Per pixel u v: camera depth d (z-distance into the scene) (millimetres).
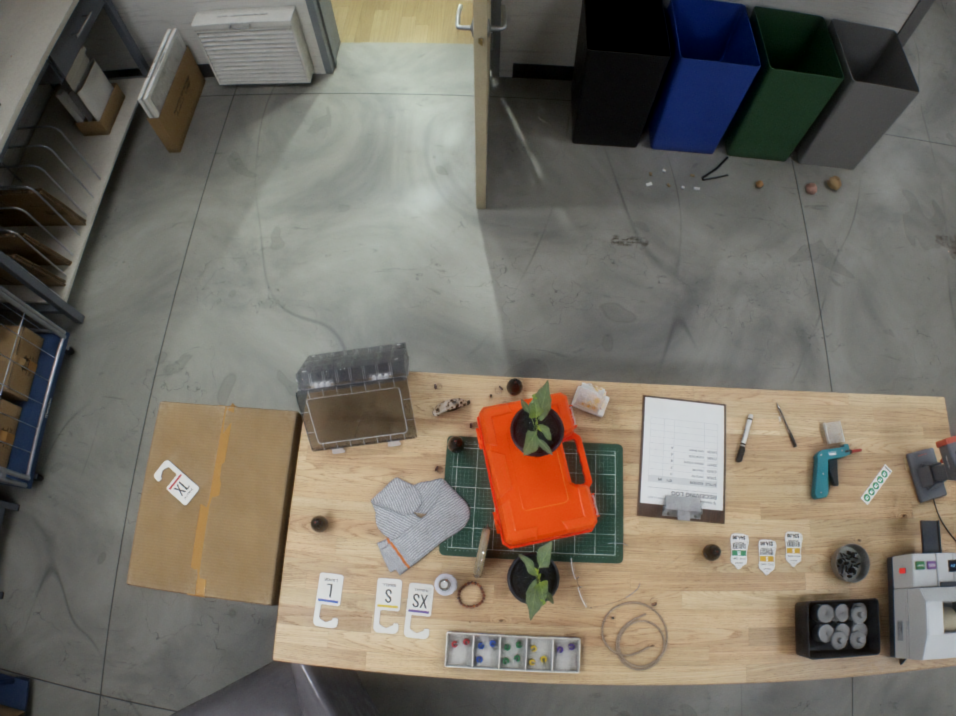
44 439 2491
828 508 1489
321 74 3206
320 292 2728
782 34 2669
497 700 2131
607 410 1593
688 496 1506
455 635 1398
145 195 2942
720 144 3012
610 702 2120
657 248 2792
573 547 1468
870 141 2734
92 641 2189
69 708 2087
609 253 2784
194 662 2173
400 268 2766
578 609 1418
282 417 1585
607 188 2912
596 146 3004
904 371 2564
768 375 2567
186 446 1557
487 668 1350
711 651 1374
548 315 2677
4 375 2302
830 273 2744
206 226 2865
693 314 2673
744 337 2631
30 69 2135
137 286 2755
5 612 2216
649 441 1558
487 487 1523
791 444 1552
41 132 2944
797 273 2744
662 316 2670
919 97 3172
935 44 3354
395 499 1506
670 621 1403
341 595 1434
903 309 2675
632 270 2752
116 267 2795
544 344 2629
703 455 1543
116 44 2972
